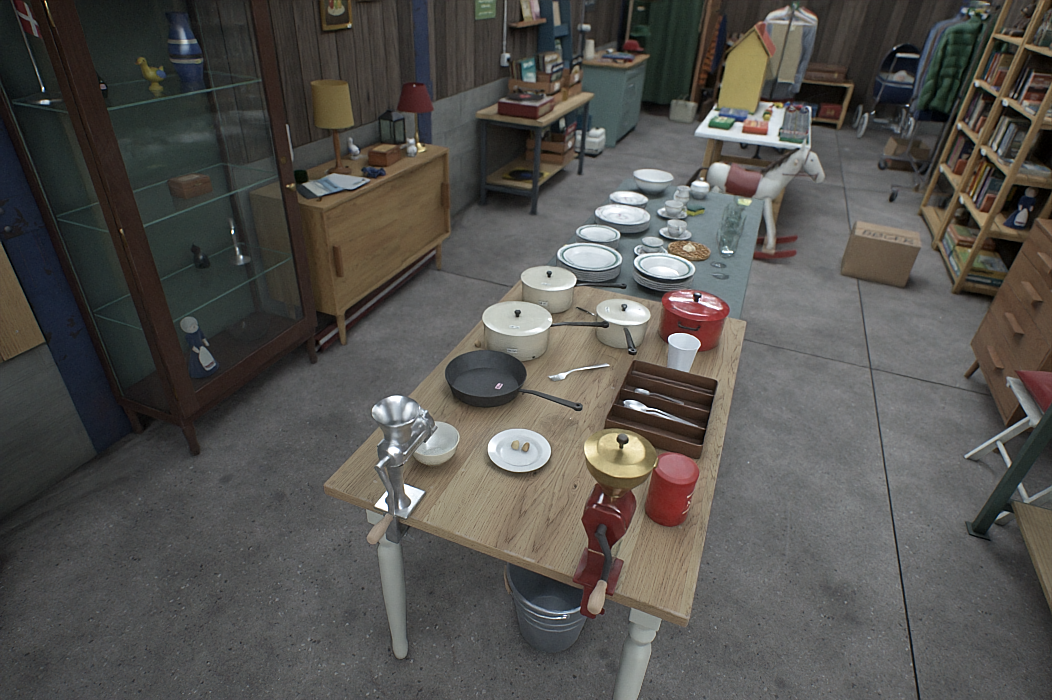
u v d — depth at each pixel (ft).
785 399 9.788
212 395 7.975
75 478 7.665
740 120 15.843
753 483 8.149
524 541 4.019
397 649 5.791
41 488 7.445
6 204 6.335
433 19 12.915
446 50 13.702
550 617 5.431
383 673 5.776
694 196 10.502
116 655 5.802
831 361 10.816
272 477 7.835
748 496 7.943
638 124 26.180
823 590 6.782
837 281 13.661
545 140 18.387
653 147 22.982
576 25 21.275
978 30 16.502
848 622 6.461
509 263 13.659
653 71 27.107
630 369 5.608
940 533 7.562
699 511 4.312
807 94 28.225
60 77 5.534
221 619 6.160
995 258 13.593
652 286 7.201
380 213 10.392
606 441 3.363
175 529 7.074
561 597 6.505
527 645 6.078
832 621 6.462
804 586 6.815
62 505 7.293
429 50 13.058
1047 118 11.534
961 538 7.510
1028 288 8.733
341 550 6.934
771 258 14.300
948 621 6.527
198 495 7.523
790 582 6.851
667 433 4.996
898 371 10.642
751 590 6.739
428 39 12.890
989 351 9.395
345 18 10.360
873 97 26.495
